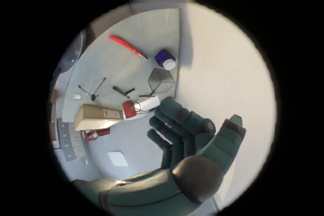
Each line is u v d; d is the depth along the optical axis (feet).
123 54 0.398
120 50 0.343
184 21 0.190
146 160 3.509
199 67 0.524
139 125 3.731
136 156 3.619
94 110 0.794
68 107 0.337
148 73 0.815
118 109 1.472
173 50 0.547
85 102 0.592
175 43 0.452
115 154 3.823
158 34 0.318
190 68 0.691
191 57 0.538
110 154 3.919
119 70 0.550
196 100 0.970
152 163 3.442
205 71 0.476
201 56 0.401
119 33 0.188
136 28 0.206
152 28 0.245
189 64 0.658
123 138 3.836
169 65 0.554
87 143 4.707
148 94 1.449
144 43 0.377
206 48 0.289
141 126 3.709
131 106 1.308
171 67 0.592
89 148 4.601
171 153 0.256
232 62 0.174
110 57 0.351
